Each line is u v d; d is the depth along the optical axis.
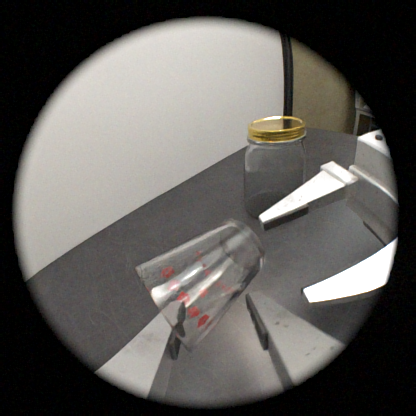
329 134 0.576
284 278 0.229
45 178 0.286
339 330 0.163
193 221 0.358
